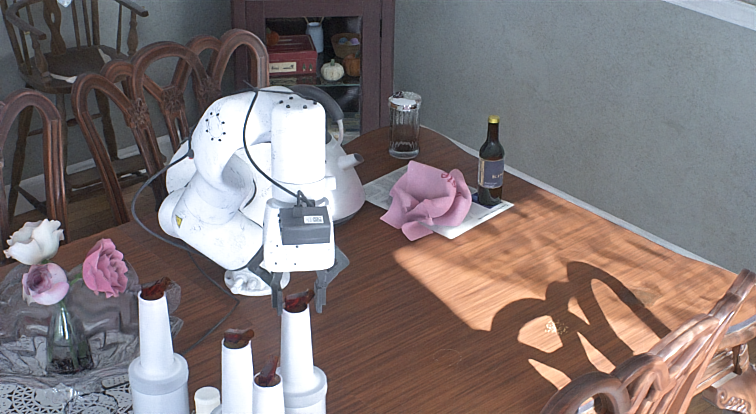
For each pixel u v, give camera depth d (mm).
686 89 3832
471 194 2879
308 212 1784
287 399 1939
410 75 4771
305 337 1921
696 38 3749
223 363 1833
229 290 2513
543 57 4233
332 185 1843
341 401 2207
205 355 2320
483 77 4478
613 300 2503
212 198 1943
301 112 1773
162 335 1950
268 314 2440
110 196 2924
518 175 4476
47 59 4071
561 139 4285
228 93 4817
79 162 4488
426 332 2396
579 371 2295
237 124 1791
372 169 2981
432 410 2189
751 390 2567
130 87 2970
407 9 4671
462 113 4617
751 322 2465
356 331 2395
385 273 2578
